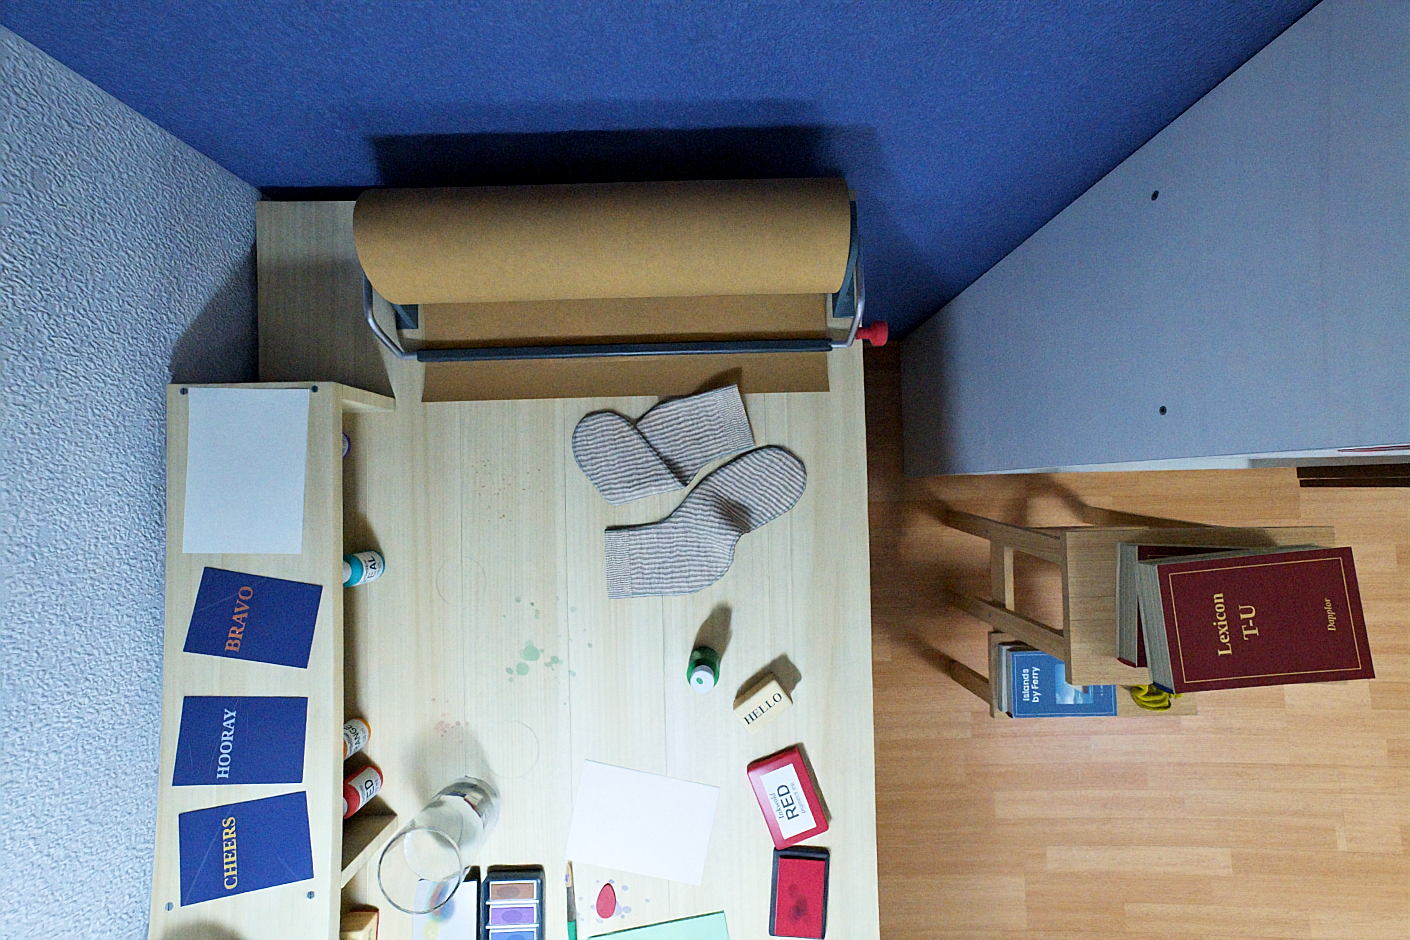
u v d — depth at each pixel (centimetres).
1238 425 47.7
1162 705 105.9
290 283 60.0
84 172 46.4
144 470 49.7
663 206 48.3
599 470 58.8
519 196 48.8
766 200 48.3
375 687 58.8
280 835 48.5
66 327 44.6
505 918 56.8
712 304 59.3
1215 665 75.1
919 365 122.3
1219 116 49.3
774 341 58.5
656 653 58.9
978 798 132.3
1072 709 103.2
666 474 57.8
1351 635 75.2
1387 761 132.6
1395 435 37.5
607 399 59.6
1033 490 134.3
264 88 47.4
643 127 53.0
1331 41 41.3
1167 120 54.2
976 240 79.4
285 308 59.9
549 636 58.9
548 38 42.4
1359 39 39.7
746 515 58.7
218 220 57.6
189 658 49.0
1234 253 47.8
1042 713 103.2
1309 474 118.9
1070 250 69.1
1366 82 39.2
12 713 41.3
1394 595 133.6
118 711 47.6
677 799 58.4
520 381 59.3
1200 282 51.0
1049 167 61.3
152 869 50.5
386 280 50.3
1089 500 134.2
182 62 45.0
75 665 44.7
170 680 48.9
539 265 49.6
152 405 50.5
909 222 73.5
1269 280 45.0
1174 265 53.8
